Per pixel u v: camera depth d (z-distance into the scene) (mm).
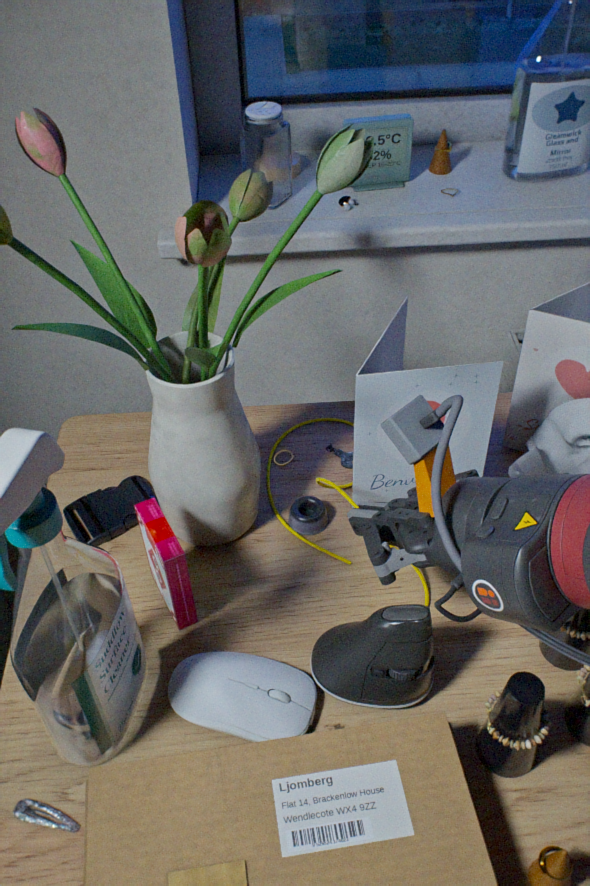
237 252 896
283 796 542
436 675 647
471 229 890
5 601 1269
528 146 919
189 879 505
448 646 665
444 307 1001
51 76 792
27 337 1005
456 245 942
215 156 1028
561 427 745
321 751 563
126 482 793
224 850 518
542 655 656
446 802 536
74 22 759
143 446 843
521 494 518
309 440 842
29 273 943
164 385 625
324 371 1063
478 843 516
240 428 681
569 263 965
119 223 904
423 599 698
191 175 905
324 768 555
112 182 871
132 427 864
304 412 873
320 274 599
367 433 702
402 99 1009
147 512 654
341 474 806
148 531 640
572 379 740
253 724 602
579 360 724
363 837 521
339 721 622
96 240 613
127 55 782
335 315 1003
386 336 704
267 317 1000
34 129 576
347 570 723
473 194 937
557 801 573
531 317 717
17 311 978
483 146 1025
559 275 976
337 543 745
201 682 620
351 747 565
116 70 791
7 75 789
